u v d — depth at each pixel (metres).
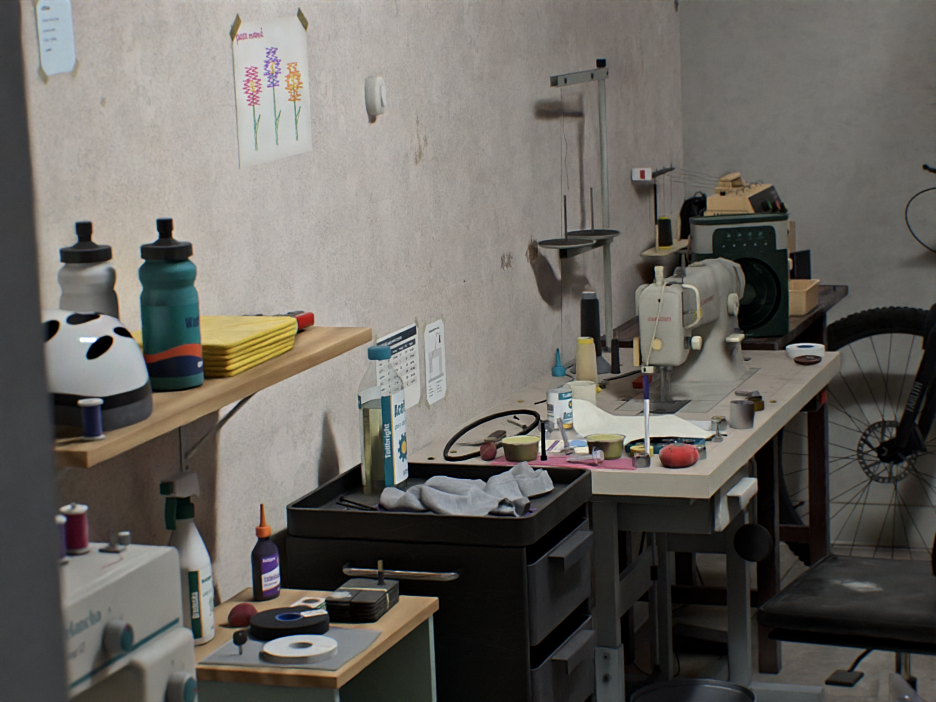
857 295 6.349
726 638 5.516
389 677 3.485
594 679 4.146
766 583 5.302
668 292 4.488
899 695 2.559
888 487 6.409
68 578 2.292
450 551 3.551
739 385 4.711
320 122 3.851
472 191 4.565
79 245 2.954
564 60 5.121
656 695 4.385
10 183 1.179
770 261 5.232
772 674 5.334
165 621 2.387
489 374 4.680
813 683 5.257
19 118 1.187
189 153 3.398
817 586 4.323
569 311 5.188
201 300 3.443
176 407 2.856
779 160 6.356
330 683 3.103
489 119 4.654
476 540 3.530
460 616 3.564
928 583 4.305
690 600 5.377
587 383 4.464
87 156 3.112
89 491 3.132
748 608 5.097
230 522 3.550
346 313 3.970
